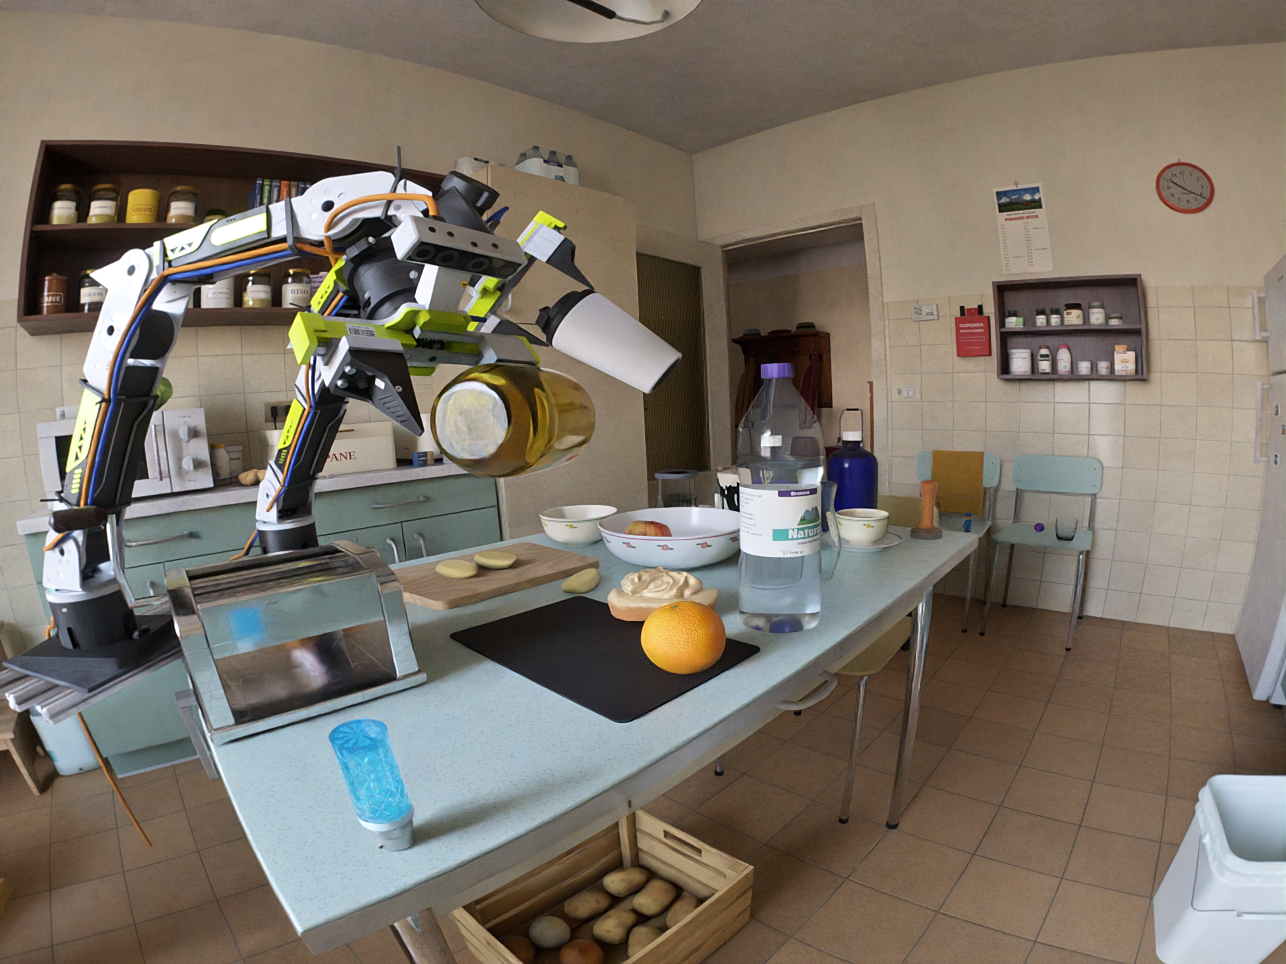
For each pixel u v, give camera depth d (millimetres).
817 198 2703
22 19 790
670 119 2672
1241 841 607
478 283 583
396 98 1890
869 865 979
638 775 369
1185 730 1196
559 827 320
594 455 2218
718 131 2826
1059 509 2196
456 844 286
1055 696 1549
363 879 248
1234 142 1337
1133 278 1700
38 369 1203
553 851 408
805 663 528
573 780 357
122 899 705
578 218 2043
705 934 743
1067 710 1454
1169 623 1891
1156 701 1385
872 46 1864
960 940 726
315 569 482
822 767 1364
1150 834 855
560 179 2240
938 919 791
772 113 2587
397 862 266
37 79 926
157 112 1277
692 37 1878
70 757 1081
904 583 741
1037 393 2190
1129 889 723
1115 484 2015
